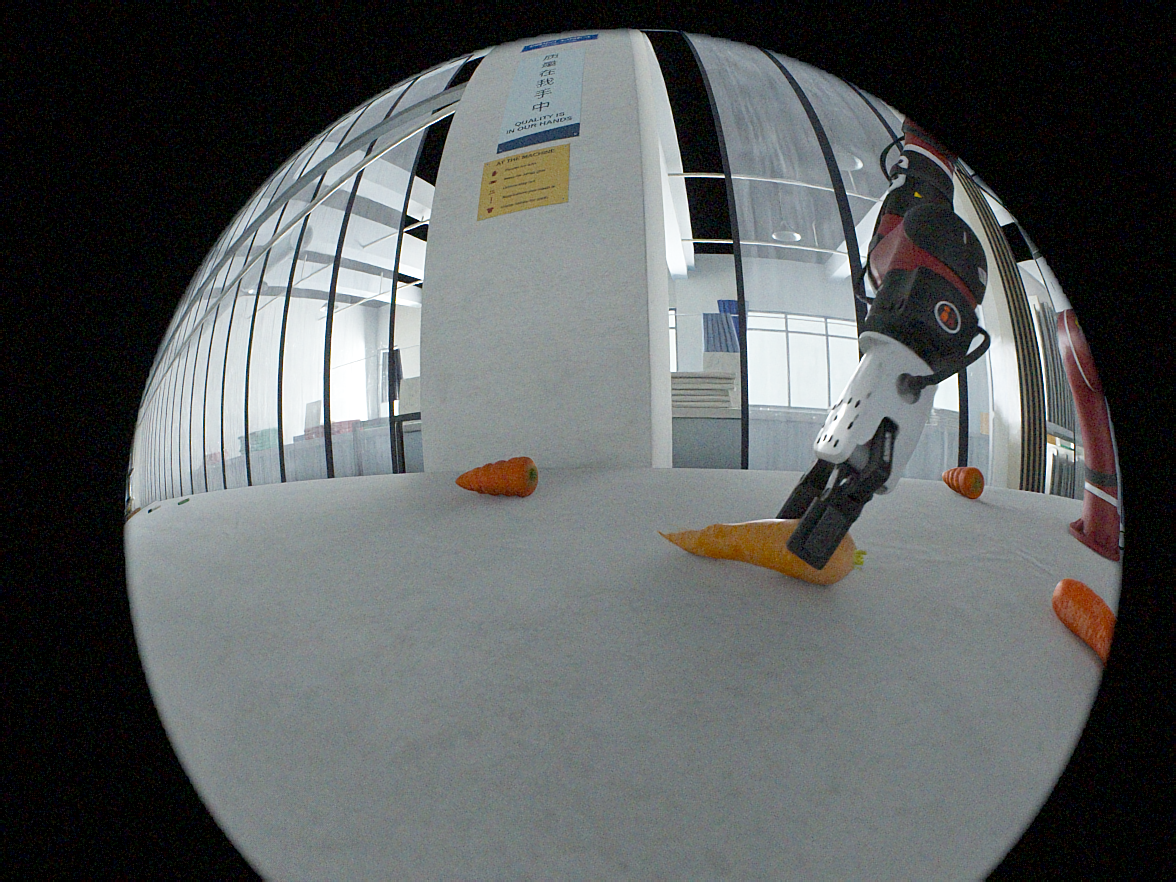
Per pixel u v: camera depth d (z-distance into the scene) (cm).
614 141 79.7
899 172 29.8
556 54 65.1
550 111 77.4
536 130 80.3
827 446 30.0
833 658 22.0
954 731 14.0
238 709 14.9
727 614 28.1
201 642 19.7
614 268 90.7
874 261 33.7
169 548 43.2
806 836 11.2
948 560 34.8
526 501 64.0
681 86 215.8
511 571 36.5
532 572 36.3
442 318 100.2
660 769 15.3
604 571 36.2
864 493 24.9
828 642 23.8
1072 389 33.5
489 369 101.9
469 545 43.8
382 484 89.6
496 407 104.2
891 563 35.2
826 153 90.4
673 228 514.5
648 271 91.9
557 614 28.9
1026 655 17.3
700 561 37.9
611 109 75.7
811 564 29.1
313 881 7.0
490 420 105.3
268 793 10.4
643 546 42.5
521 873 10.4
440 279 97.4
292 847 8.2
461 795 13.6
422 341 102.7
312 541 46.3
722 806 13.2
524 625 27.4
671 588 32.5
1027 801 7.1
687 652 24.0
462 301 98.3
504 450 106.6
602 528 49.0
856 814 11.6
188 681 14.8
